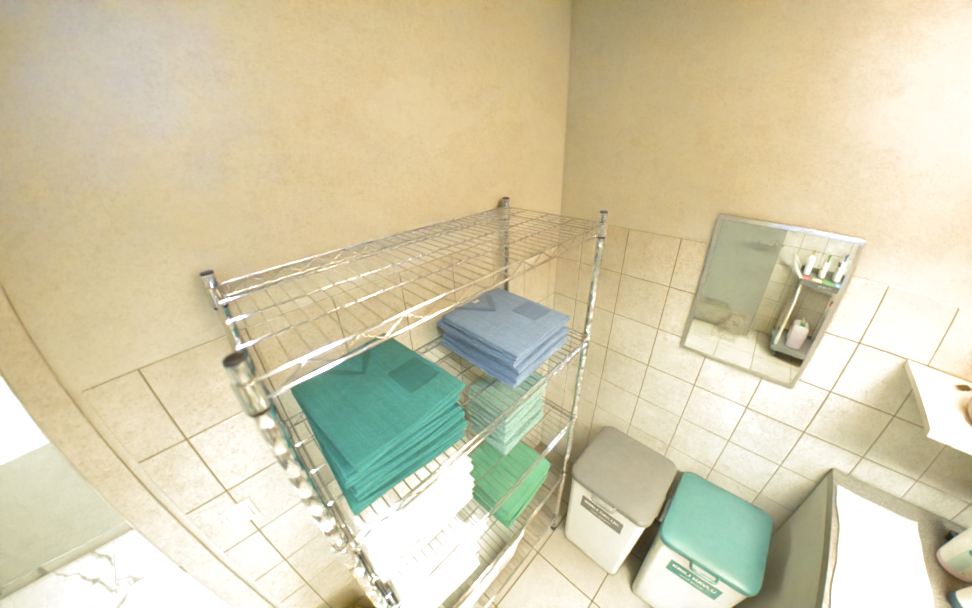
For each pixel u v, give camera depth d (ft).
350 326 2.713
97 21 1.110
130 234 1.520
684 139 3.209
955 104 1.550
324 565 3.319
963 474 2.014
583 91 3.781
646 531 5.204
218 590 2.392
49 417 1.361
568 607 4.302
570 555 4.965
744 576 2.960
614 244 4.223
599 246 2.891
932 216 1.944
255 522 2.551
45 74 1.029
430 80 2.545
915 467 2.403
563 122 4.056
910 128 1.878
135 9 1.209
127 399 1.683
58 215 1.258
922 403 1.883
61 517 4.075
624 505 3.861
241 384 1.019
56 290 1.324
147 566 4.515
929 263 2.050
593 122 3.841
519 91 3.315
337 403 2.023
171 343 1.808
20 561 3.538
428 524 2.564
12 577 3.466
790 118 2.507
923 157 1.871
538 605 4.354
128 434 1.721
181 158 1.592
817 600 2.056
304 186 2.124
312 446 2.779
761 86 2.572
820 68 2.206
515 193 3.792
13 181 1.064
